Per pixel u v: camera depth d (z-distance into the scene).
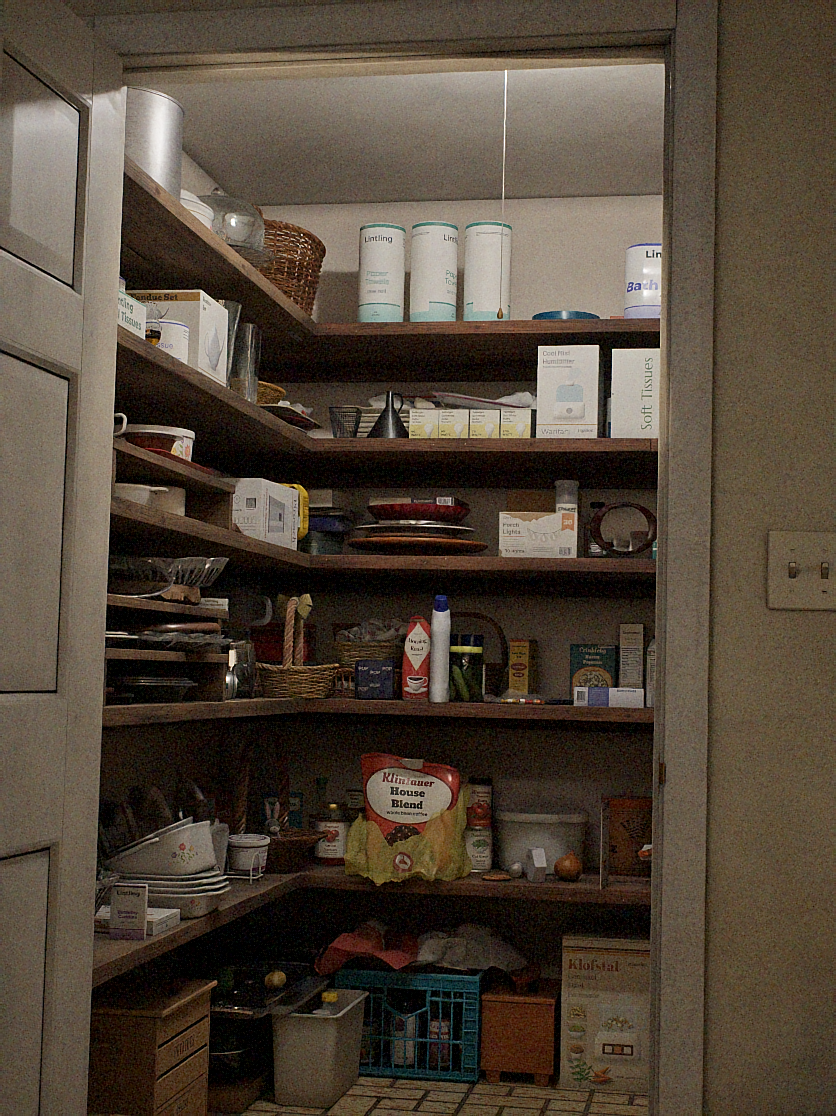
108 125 2.572
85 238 2.495
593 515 4.658
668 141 2.501
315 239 4.454
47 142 2.368
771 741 2.373
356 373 4.776
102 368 2.559
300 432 4.206
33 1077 2.355
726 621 2.397
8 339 2.251
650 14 2.471
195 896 3.432
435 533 4.432
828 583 2.369
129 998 3.493
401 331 4.315
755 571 2.395
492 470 4.647
